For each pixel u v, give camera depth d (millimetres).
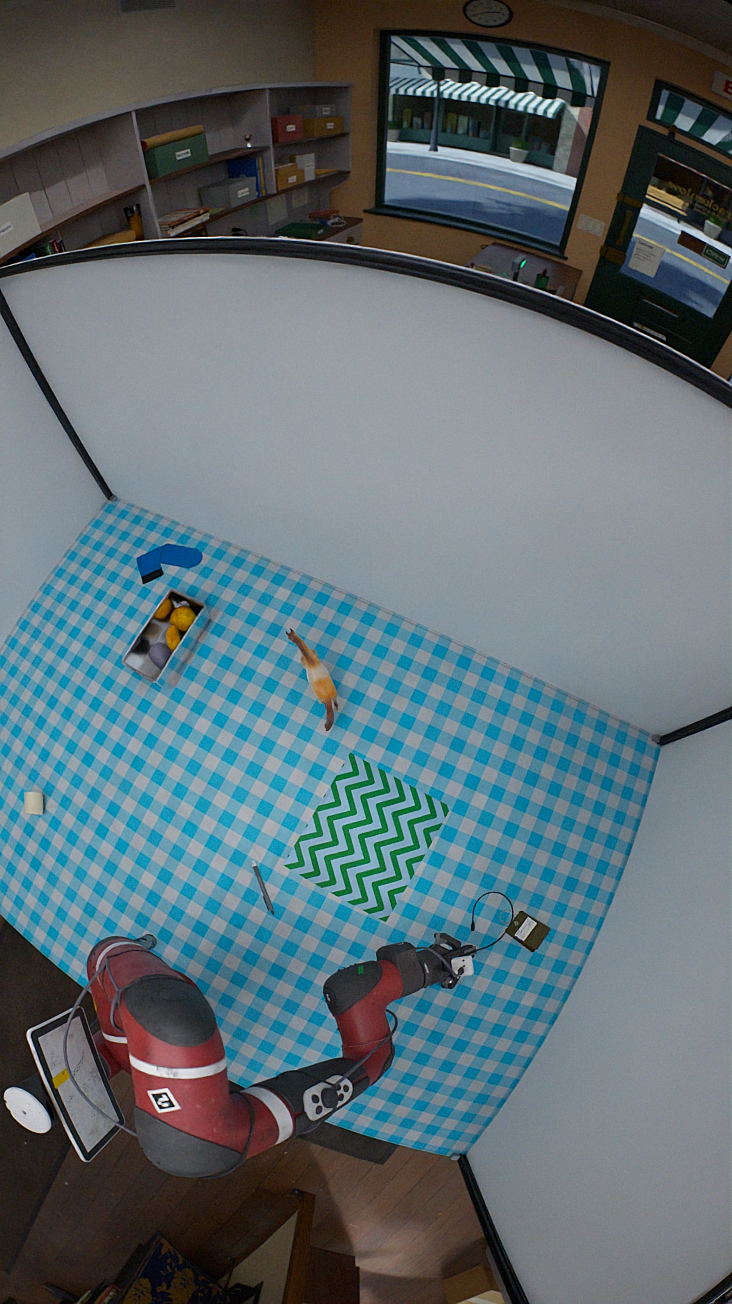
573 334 404
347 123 1560
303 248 417
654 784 1052
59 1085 372
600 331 370
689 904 677
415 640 1211
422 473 738
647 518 577
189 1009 355
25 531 1117
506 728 1127
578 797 1061
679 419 420
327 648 1201
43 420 985
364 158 1832
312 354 600
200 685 1160
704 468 453
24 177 706
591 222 1699
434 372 547
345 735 1119
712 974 503
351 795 1065
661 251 1635
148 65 579
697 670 795
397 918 961
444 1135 725
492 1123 726
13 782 1046
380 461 757
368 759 1098
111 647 1197
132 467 1158
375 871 1000
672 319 2000
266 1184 1103
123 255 480
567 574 779
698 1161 224
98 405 935
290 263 460
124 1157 1088
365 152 1783
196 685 1160
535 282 1777
